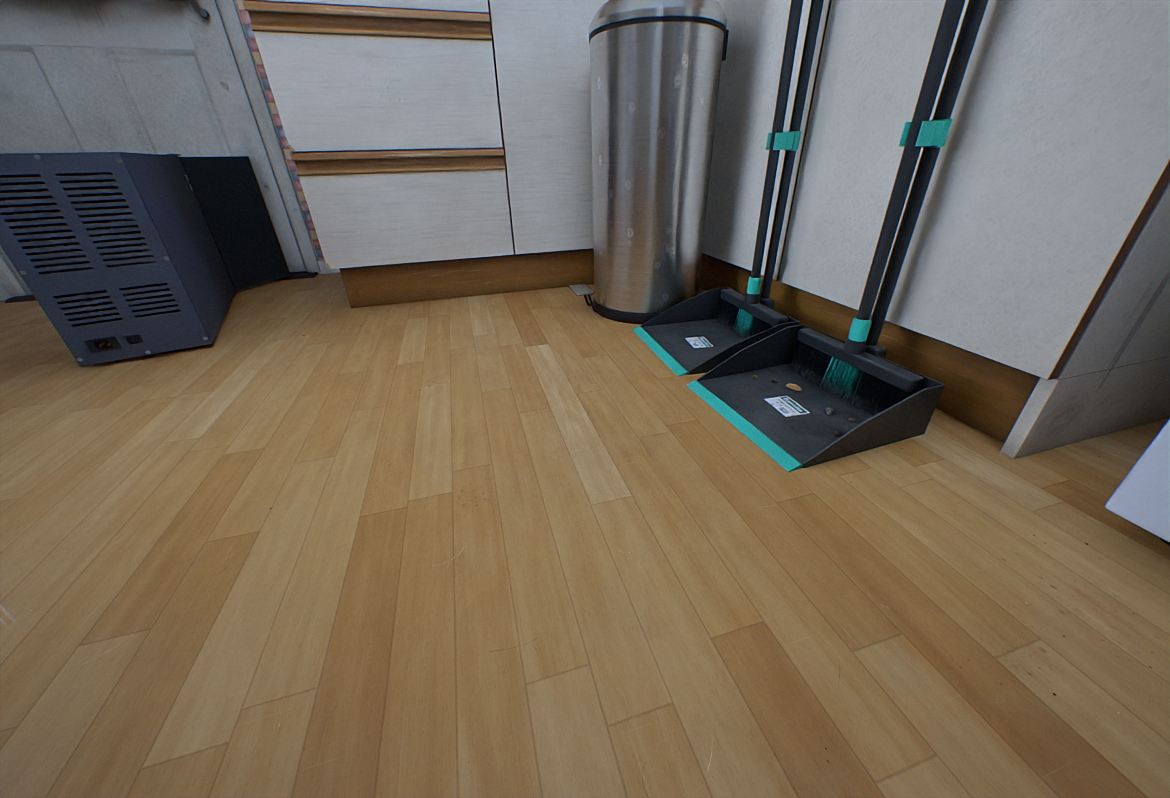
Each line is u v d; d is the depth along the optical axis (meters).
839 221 0.788
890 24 0.648
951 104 0.555
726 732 0.324
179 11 1.266
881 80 0.674
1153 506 0.419
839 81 0.744
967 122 0.572
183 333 0.985
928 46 0.603
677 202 0.972
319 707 0.345
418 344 1.017
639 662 0.370
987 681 0.351
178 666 0.376
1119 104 0.442
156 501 0.561
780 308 1.038
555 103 1.145
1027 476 0.566
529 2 1.035
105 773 0.310
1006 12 0.517
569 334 1.053
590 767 0.307
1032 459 0.597
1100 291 0.481
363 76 1.011
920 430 0.647
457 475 0.594
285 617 0.414
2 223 0.789
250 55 1.340
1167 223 0.458
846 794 0.291
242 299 1.388
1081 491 0.540
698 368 0.844
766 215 0.867
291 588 0.442
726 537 0.488
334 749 0.320
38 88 1.264
